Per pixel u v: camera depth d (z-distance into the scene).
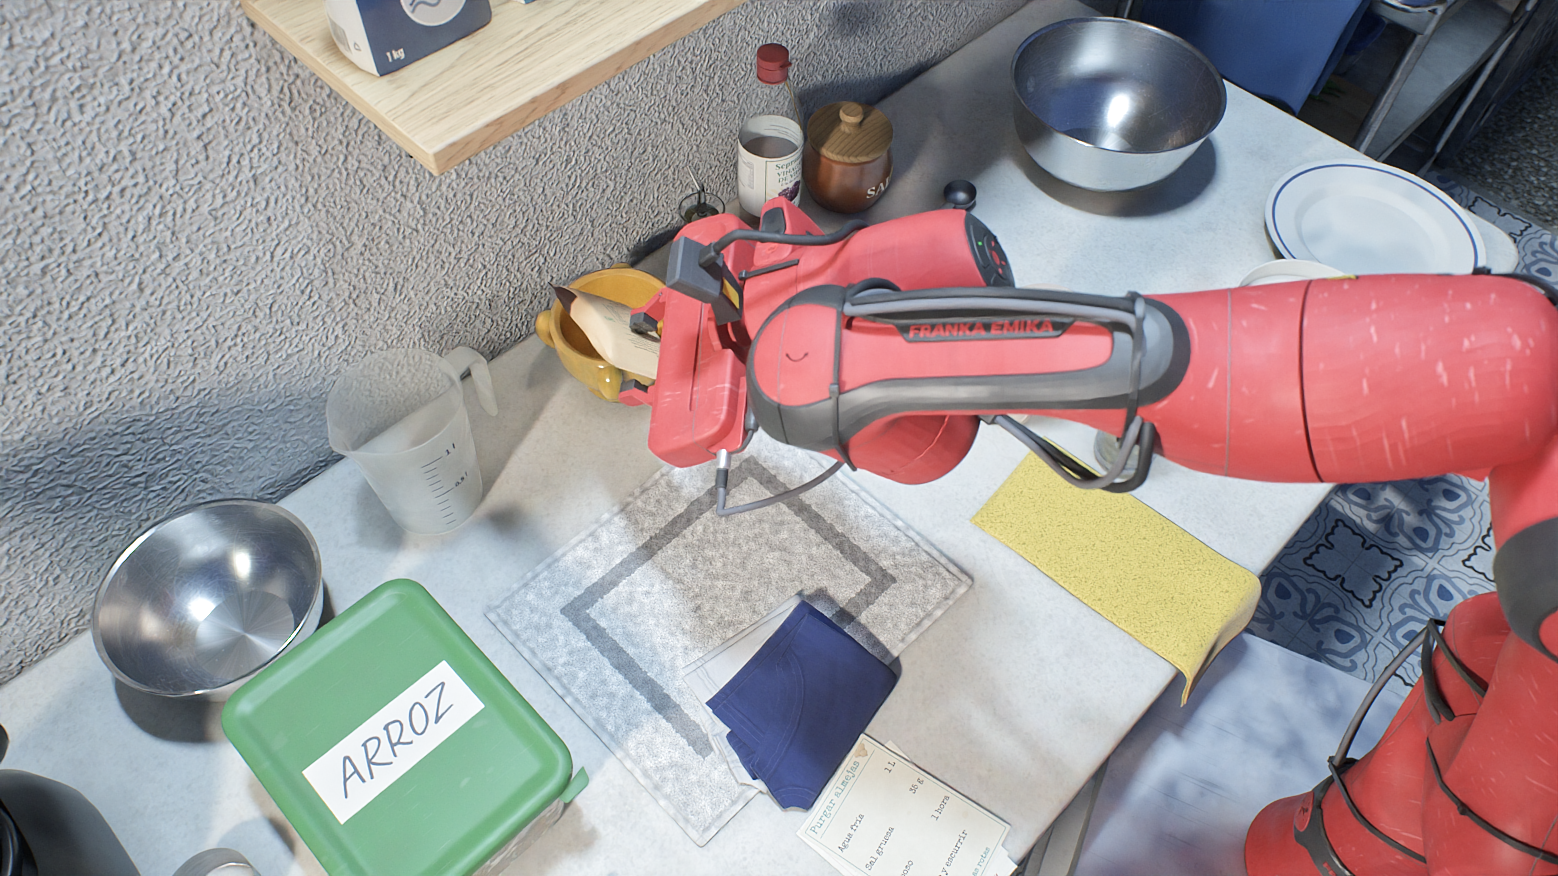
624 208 1.281
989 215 1.395
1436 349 0.527
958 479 1.167
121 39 0.766
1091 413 0.592
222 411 1.030
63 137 0.778
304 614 1.046
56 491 0.950
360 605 0.947
